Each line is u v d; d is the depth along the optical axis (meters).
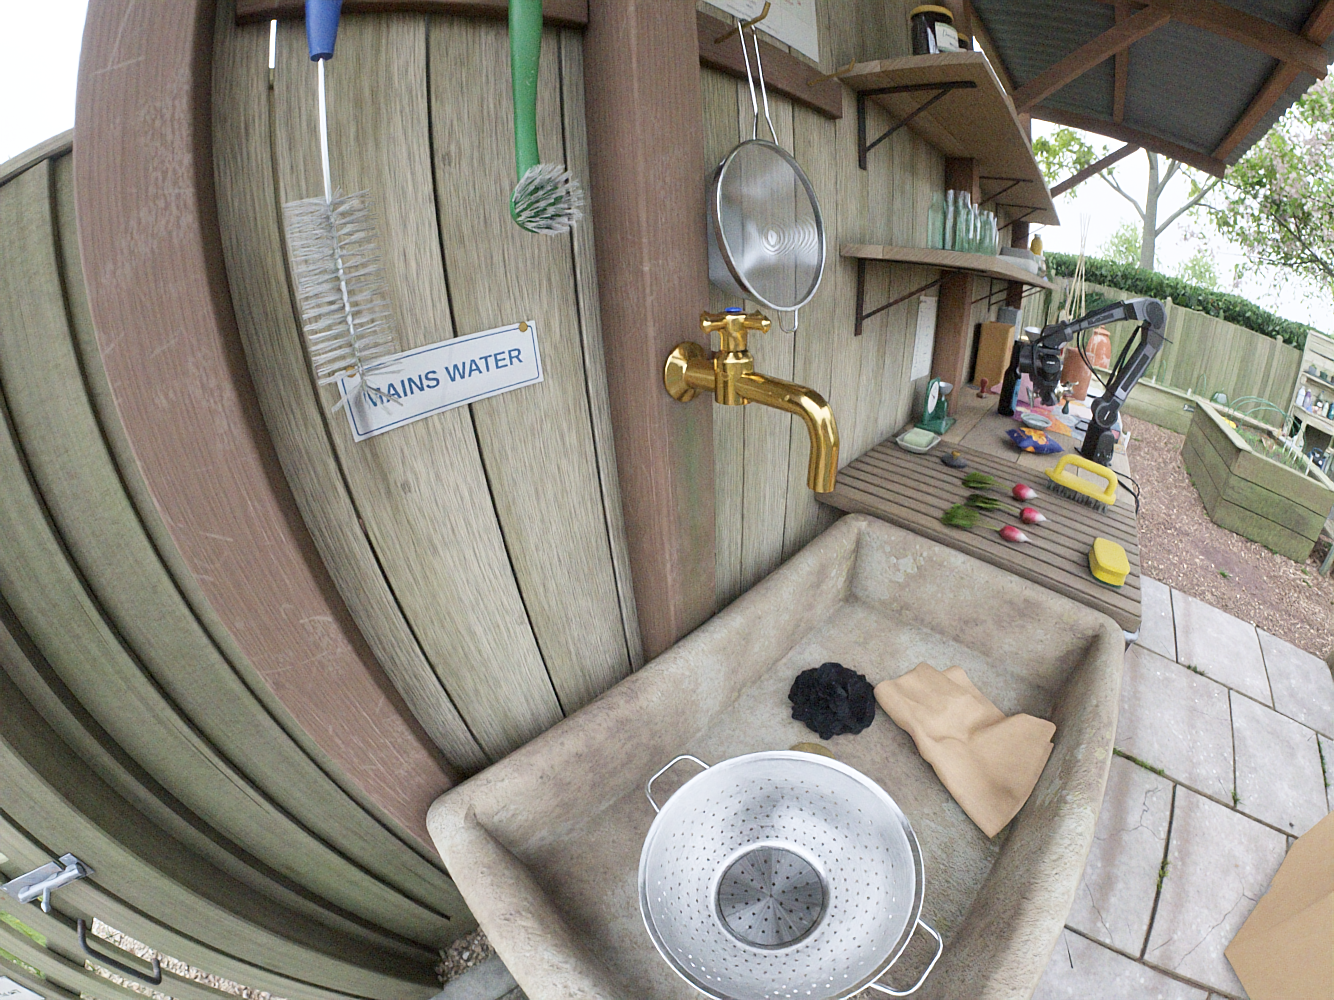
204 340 0.149
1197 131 0.678
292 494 0.265
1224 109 0.460
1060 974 0.490
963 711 0.525
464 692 0.434
